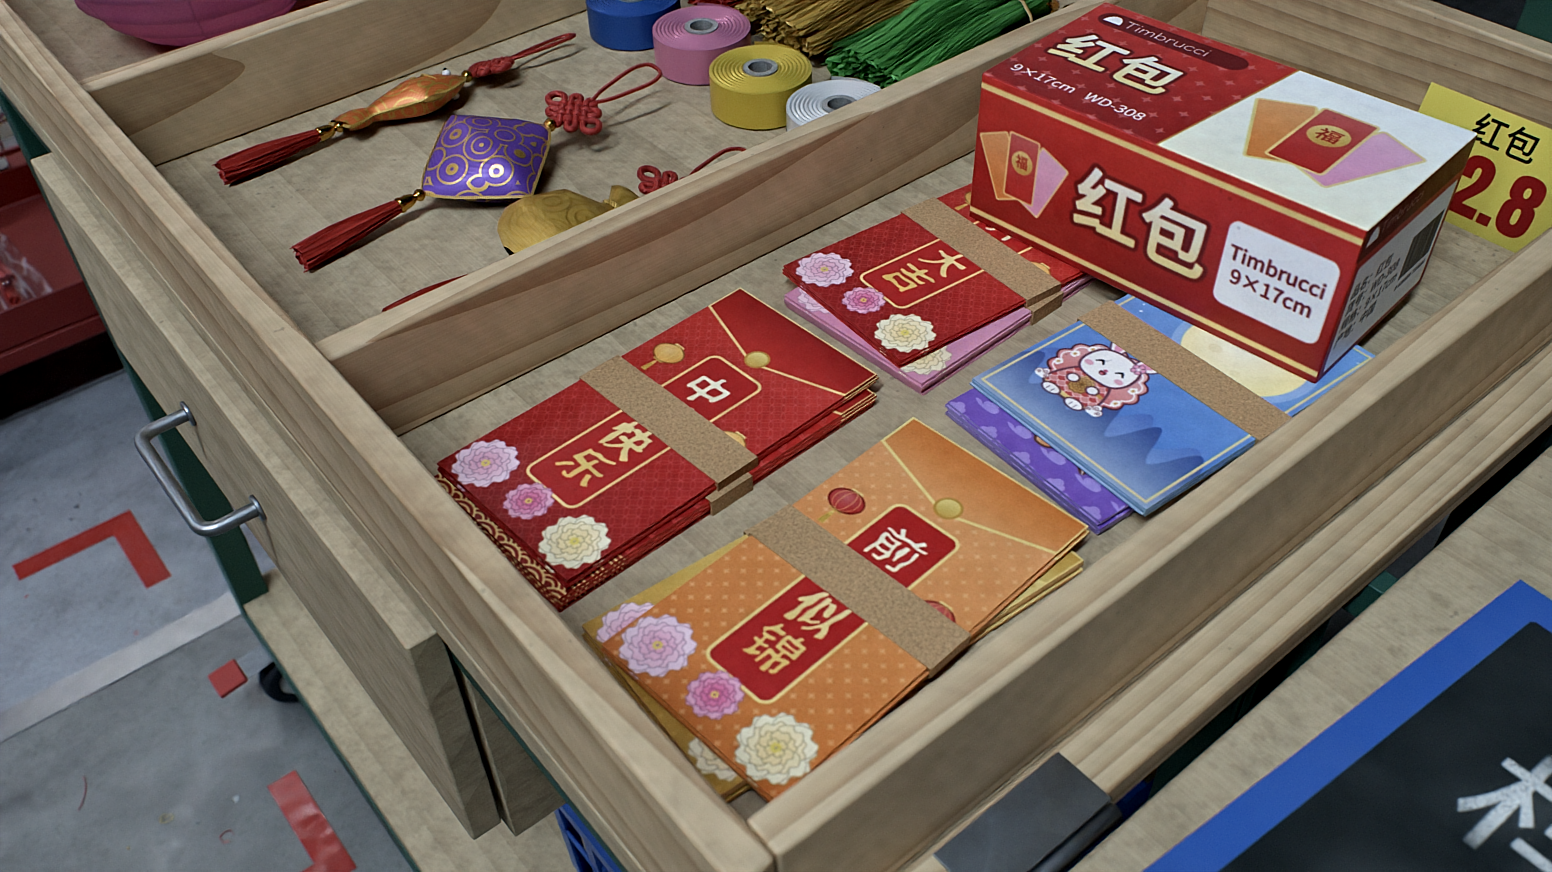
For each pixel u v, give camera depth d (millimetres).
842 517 518
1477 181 659
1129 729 458
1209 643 484
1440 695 458
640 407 567
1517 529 521
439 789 632
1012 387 571
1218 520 442
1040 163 615
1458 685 461
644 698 463
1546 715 451
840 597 488
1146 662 472
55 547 1571
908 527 513
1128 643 449
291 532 631
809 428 563
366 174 735
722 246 645
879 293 622
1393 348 503
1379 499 535
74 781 1335
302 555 637
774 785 431
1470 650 472
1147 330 597
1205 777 444
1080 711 454
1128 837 428
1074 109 586
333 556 560
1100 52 623
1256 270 559
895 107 673
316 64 775
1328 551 515
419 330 553
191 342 665
